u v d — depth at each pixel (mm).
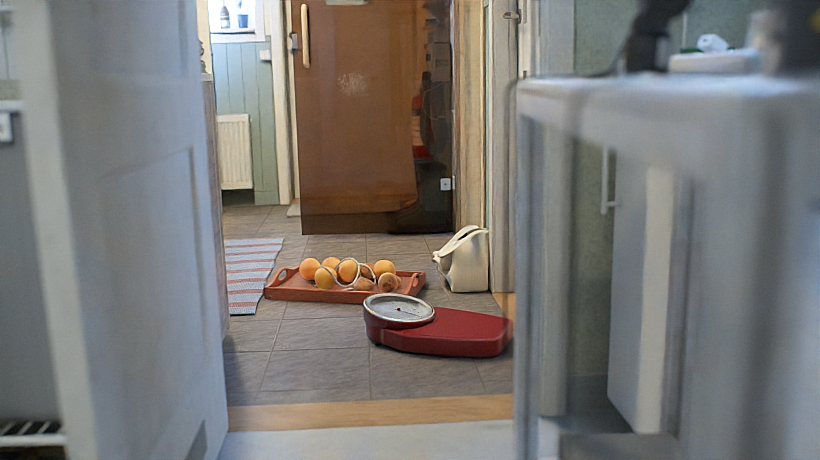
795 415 960
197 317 1474
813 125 322
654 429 1433
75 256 846
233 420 1776
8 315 1235
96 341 902
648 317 1451
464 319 2323
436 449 1629
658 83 434
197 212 1503
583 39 1612
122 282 1024
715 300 349
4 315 1234
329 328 2450
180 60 1420
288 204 4961
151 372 1145
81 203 870
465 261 2834
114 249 1000
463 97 3710
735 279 337
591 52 1619
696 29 1625
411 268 3210
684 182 1165
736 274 337
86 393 874
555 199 1666
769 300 343
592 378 1775
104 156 955
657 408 1416
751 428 360
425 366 2107
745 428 360
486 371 2061
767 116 323
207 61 4460
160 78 1258
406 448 1636
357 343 2304
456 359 2155
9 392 1269
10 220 1205
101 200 966
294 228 4141
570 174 519
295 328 2456
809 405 928
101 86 950
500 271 2790
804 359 937
